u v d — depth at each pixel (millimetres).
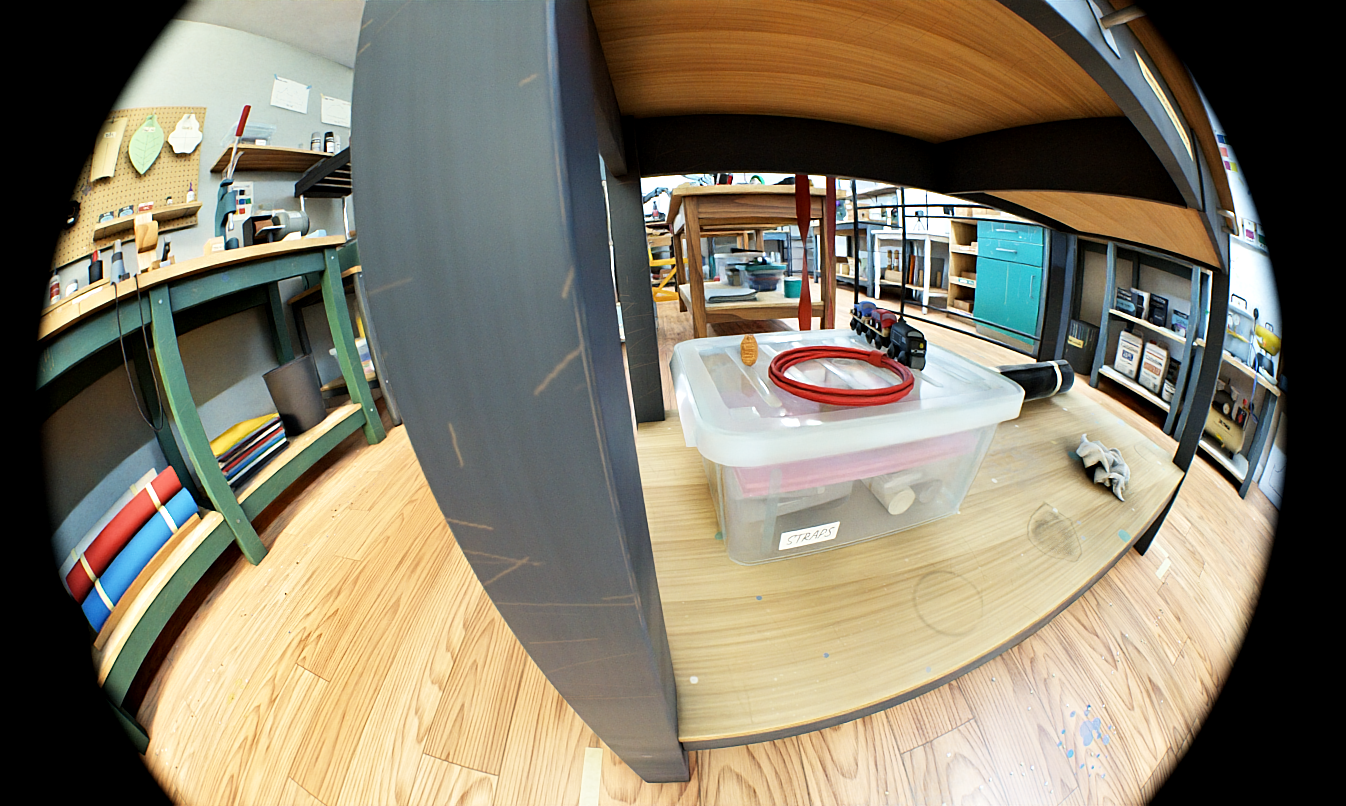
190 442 374
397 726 311
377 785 204
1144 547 250
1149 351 615
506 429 78
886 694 188
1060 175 211
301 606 475
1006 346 1045
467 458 81
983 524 315
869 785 226
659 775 255
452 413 76
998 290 1695
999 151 308
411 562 658
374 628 478
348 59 923
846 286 4572
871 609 266
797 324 2402
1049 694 199
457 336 69
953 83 220
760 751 312
